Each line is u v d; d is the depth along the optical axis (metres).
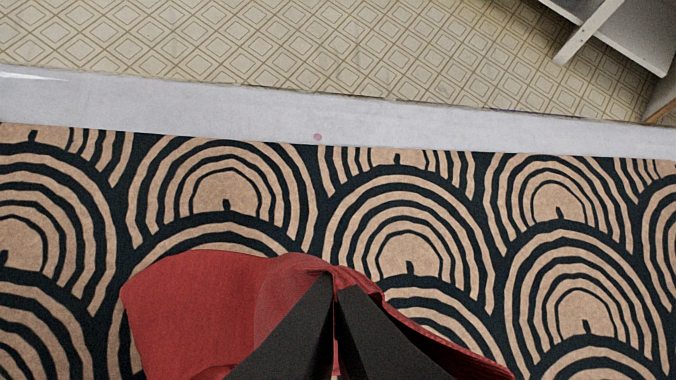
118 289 0.303
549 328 0.350
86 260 0.306
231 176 0.349
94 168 0.331
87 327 0.290
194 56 1.285
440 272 0.351
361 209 0.359
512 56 1.525
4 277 0.292
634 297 0.375
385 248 0.350
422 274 0.348
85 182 0.326
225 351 0.289
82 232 0.312
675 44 1.472
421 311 0.336
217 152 0.355
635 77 1.600
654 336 0.365
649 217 0.411
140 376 0.285
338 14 1.450
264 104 0.385
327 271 0.120
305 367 0.082
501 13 1.597
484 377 0.144
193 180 0.342
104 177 0.330
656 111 1.453
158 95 0.369
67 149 0.333
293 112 0.387
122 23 1.283
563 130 0.437
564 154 0.426
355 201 0.361
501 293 0.354
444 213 0.372
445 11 1.548
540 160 0.412
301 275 0.132
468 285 0.351
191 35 1.311
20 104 0.344
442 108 0.420
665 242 0.403
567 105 1.485
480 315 0.344
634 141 0.449
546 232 0.384
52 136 0.335
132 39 1.268
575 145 0.432
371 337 0.091
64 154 0.331
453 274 0.353
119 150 0.340
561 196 0.401
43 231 0.308
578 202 0.402
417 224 0.363
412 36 1.474
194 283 0.311
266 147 0.365
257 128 0.374
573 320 0.357
